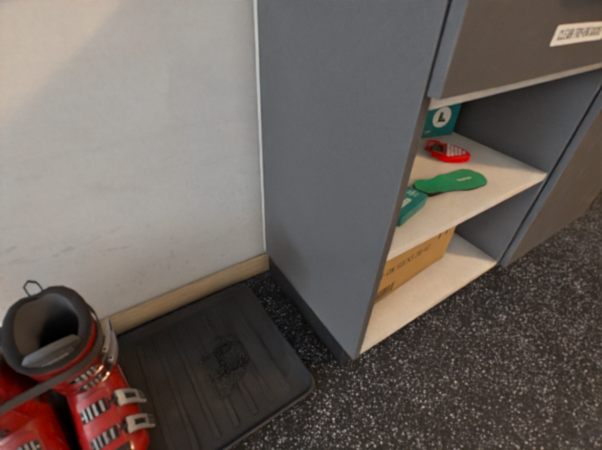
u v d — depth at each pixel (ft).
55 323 2.013
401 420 2.405
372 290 1.919
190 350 2.769
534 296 3.348
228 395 2.492
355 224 1.849
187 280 3.047
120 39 1.790
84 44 1.717
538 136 2.540
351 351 2.388
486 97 2.778
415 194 2.121
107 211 2.278
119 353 2.726
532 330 3.032
